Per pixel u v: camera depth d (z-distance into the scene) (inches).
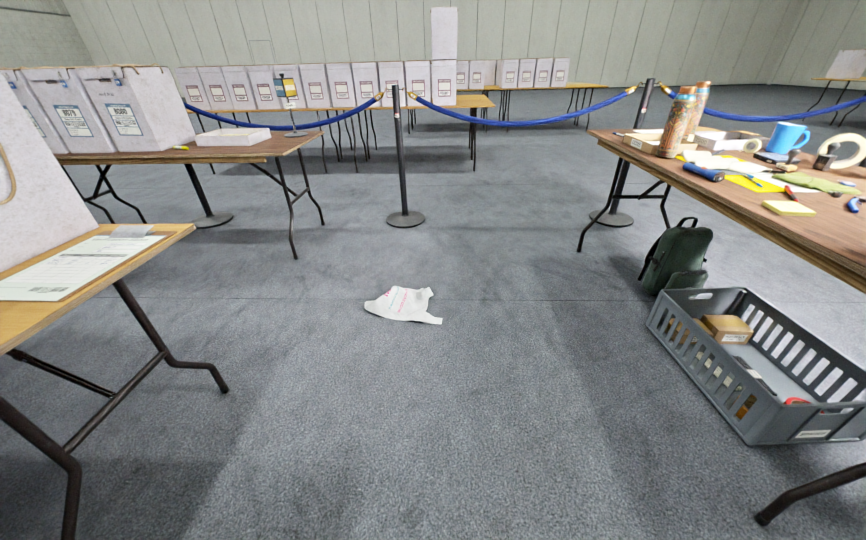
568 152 180.78
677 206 112.09
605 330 61.83
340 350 59.08
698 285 65.31
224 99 142.66
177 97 79.05
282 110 140.91
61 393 52.56
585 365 54.88
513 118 292.40
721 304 59.92
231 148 75.03
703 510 36.99
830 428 41.40
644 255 84.89
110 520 37.52
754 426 41.66
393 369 55.11
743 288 58.03
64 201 35.24
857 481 39.12
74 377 34.36
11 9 466.96
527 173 148.97
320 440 44.95
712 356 55.18
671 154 52.10
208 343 61.37
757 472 40.22
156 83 73.27
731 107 320.05
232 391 52.12
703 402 48.51
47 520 37.66
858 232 29.71
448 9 122.19
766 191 38.99
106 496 39.65
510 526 36.14
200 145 77.91
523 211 111.54
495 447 43.58
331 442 44.68
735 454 42.09
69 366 57.36
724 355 45.59
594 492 38.78
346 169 161.88
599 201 117.71
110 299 73.98
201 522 37.14
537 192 127.25
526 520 36.58
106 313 69.72
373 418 47.56
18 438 46.23
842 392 49.38
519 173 149.26
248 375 54.76
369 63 132.54
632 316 64.99
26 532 36.72
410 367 55.39
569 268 80.46
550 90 550.57
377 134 241.10
